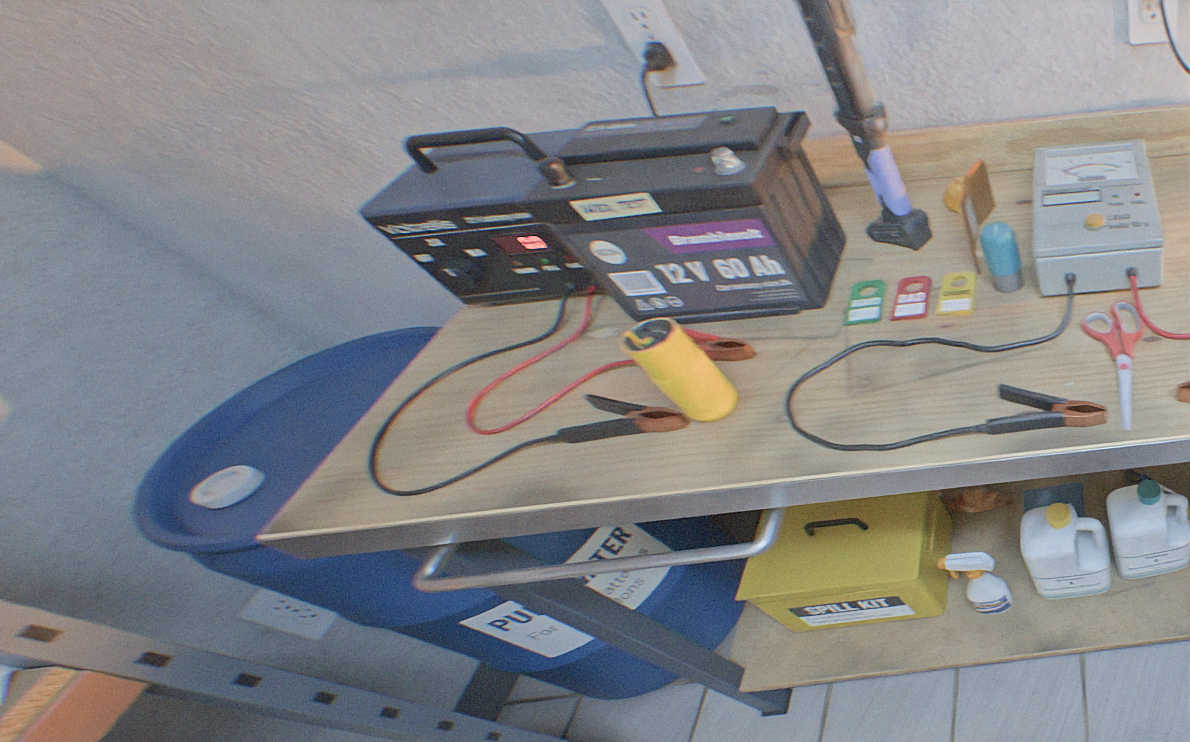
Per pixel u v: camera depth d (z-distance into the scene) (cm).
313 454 89.3
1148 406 66.0
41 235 84.5
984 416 66.2
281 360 107.8
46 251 84.8
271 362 106.5
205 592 96.0
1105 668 138.2
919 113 91.6
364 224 96.2
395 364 101.3
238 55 77.5
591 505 61.6
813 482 62.4
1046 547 112.3
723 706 136.7
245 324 103.8
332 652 110.4
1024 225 88.6
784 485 62.3
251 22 75.0
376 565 87.0
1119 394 67.3
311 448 90.0
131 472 90.0
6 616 52.9
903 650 124.1
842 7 63.8
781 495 63.7
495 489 63.0
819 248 78.1
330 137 86.0
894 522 119.5
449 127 86.5
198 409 97.3
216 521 83.0
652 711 136.8
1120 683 136.0
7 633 52.9
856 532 118.5
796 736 132.1
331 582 86.2
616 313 80.1
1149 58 88.9
